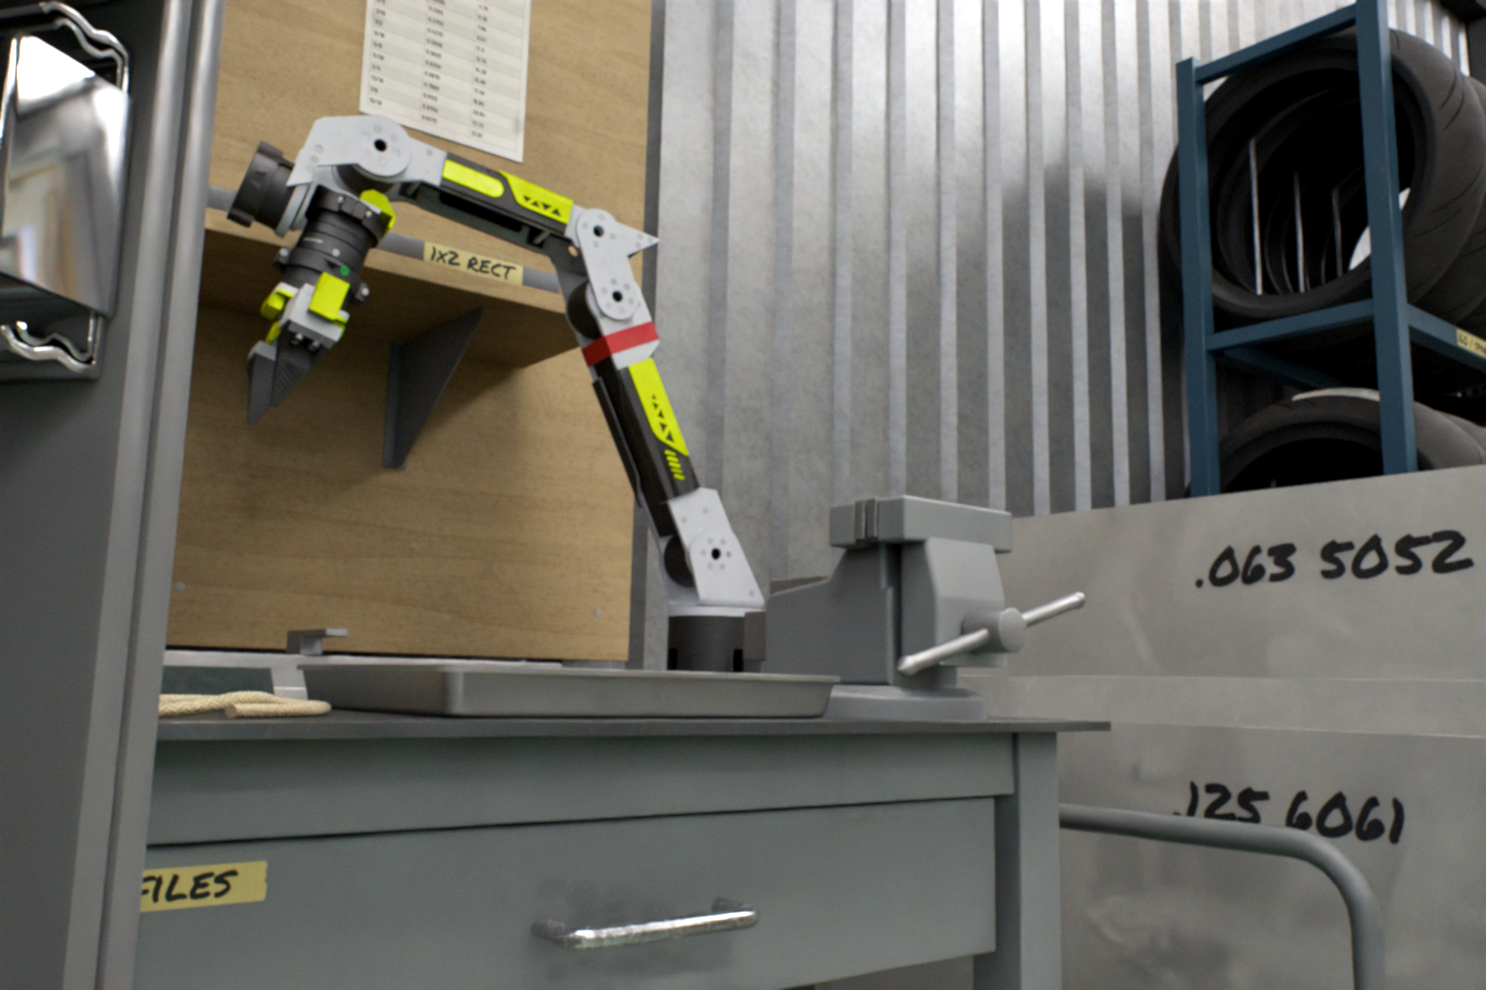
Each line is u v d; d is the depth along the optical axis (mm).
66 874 77
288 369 971
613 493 1604
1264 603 1276
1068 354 2392
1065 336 2393
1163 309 2628
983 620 890
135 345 83
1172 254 2500
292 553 1332
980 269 2248
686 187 1829
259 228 1106
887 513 913
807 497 1915
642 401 1151
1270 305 2344
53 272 77
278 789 609
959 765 924
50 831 78
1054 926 965
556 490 1550
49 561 81
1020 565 1536
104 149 81
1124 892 1325
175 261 87
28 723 80
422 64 1494
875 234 2080
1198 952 1247
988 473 2235
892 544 953
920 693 909
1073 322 2450
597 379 1189
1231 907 1230
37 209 76
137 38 86
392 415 1419
